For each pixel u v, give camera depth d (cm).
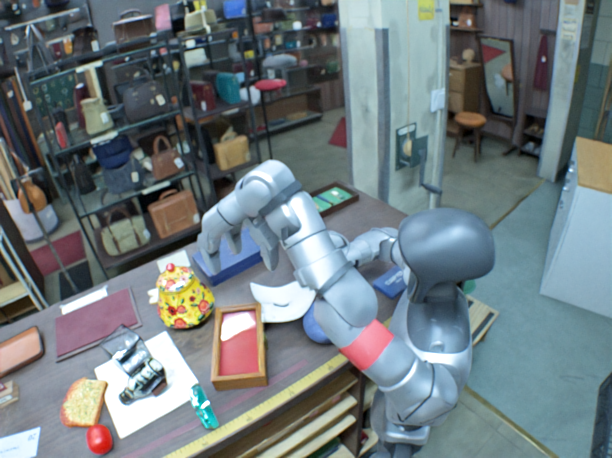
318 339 73.3
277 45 414.9
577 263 161.8
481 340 166.9
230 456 70.9
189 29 203.7
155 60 357.1
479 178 314.1
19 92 312.4
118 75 339.2
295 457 91.2
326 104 533.0
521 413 127.8
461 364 46.7
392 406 56.4
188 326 79.5
